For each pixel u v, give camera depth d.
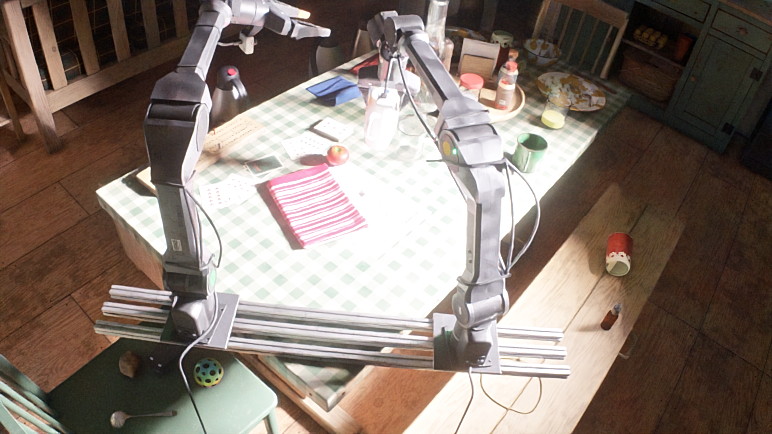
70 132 2.588
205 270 0.906
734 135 3.307
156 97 0.775
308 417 1.706
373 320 1.073
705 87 2.984
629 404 1.848
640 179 2.809
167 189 0.792
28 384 1.083
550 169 1.519
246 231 1.230
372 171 1.426
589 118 1.745
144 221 1.216
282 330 1.033
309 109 1.599
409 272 1.197
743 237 2.576
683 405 1.858
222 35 2.979
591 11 2.275
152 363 1.254
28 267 1.972
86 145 2.528
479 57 1.715
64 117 2.672
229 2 0.897
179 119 0.768
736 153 3.148
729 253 2.476
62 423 1.135
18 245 2.041
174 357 1.259
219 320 1.022
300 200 1.304
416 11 3.277
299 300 1.112
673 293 2.251
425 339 1.054
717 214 2.682
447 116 0.855
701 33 2.832
